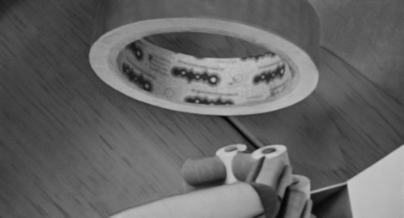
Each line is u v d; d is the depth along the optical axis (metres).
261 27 0.419
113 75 0.476
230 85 0.500
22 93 0.489
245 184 0.238
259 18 0.420
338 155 0.527
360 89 0.544
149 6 0.422
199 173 0.271
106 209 0.481
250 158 0.264
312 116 0.530
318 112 0.532
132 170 0.492
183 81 0.502
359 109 0.540
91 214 0.478
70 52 0.503
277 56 0.487
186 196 0.232
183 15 0.415
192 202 0.230
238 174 0.267
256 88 0.492
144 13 0.422
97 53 0.455
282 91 0.475
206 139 0.508
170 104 0.502
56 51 0.501
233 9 0.417
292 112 0.527
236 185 0.237
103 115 0.497
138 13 0.424
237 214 0.232
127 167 0.491
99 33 0.441
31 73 0.493
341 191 0.335
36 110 0.488
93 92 0.499
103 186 0.485
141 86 0.488
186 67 0.505
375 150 0.534
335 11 0.555
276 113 0.524
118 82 0.483
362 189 0.321
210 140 0.509
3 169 0.473
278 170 0.254
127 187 0.488
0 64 0.490
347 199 0.332
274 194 0.240
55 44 0.502
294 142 0.522
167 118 0.506
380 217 0.313
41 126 0.486
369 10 0.562
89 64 0.504
